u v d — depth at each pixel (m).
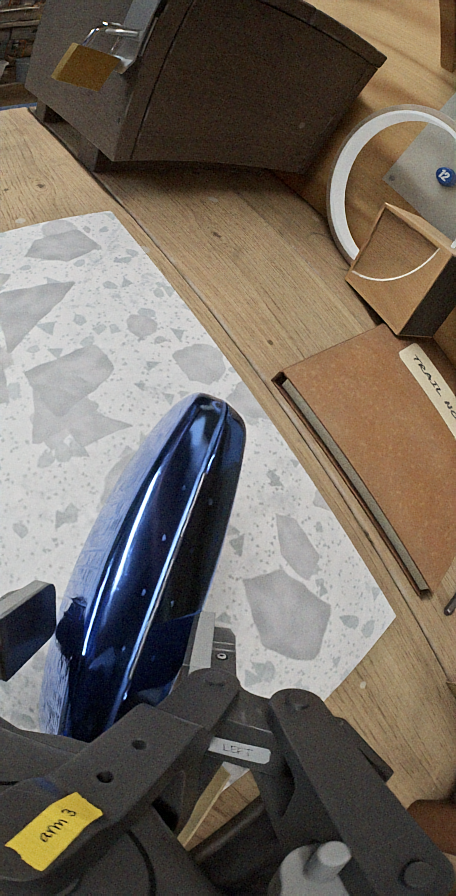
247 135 0.264
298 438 0.236
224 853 0.110
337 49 0.169
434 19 0.110
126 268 0.237
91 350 0.203
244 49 0.156
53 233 0.226
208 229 0.294
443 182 0.256
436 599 0.235
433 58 0.159
